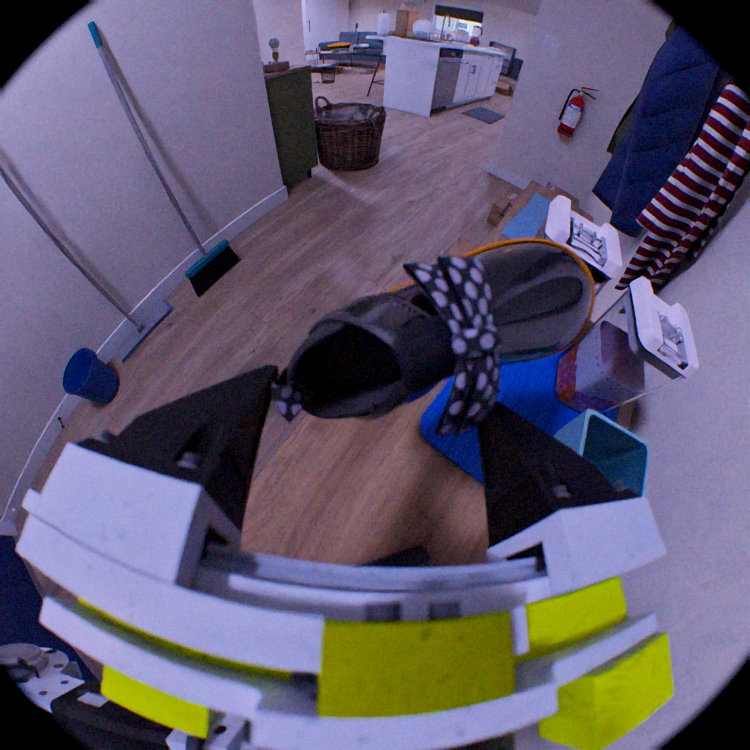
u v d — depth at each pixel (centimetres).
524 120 137.1
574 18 53.6
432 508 24.6
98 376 93.3
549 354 12.6
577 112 102.7
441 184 175.4
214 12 42.6
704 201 20.5
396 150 195.9
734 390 14.2
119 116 52.2
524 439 8.8
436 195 168.7
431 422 27.4
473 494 25.2
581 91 90.7
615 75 70.2
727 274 18.0
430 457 26.5
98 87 36.7
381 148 196.4
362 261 140.2
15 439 70.2
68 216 60.3
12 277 49.2
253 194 138.8
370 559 22.7
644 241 33.6
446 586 5.6
